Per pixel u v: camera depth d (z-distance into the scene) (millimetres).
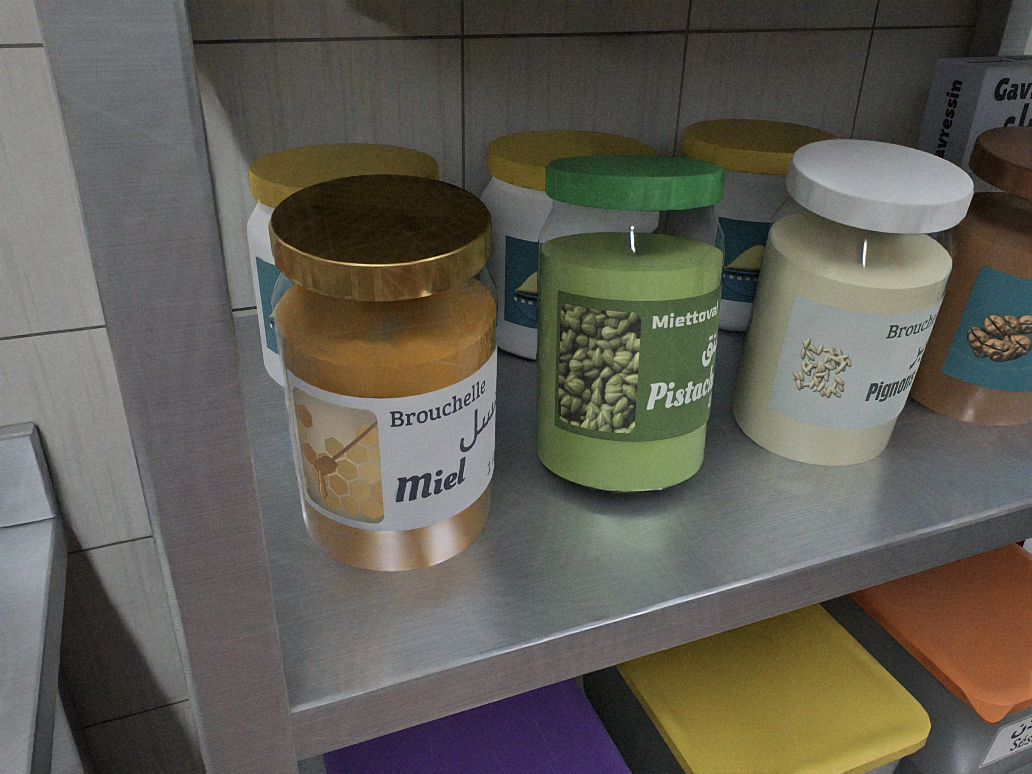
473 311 393
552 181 442
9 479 661
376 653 373
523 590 410
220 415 273
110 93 222
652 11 711
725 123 696
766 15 753
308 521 431
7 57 558
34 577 629
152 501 277
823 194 439
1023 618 758
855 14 787
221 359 265
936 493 490
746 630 736
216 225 247
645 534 450
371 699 357
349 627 386
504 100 697
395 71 655
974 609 766
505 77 689
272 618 317
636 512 467
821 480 498
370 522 399
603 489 469
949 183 445
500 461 507
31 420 668
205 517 287
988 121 685
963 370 546
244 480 286
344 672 363
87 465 701
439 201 379
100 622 770
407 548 412
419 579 415
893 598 776
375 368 351
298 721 347
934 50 839
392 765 610
